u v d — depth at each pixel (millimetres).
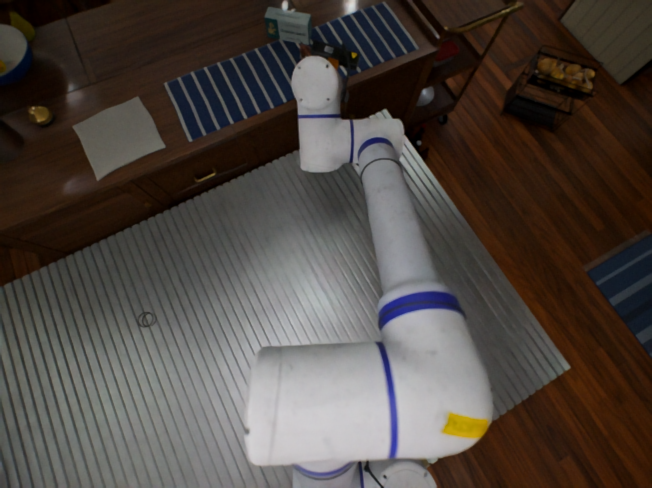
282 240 1144
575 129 2243
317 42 710
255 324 1058
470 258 1141
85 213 1156
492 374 1030
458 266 1132
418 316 337
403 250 417
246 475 933
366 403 273
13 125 1135
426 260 409
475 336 1063
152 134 1135
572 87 1888
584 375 1769
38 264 1877
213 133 1145
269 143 1319
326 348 321
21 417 963
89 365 1015
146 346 1035
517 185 2104
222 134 1145
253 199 1188
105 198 1133
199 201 1181
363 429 269
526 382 1025
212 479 928
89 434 961
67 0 2357
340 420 269
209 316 1062
